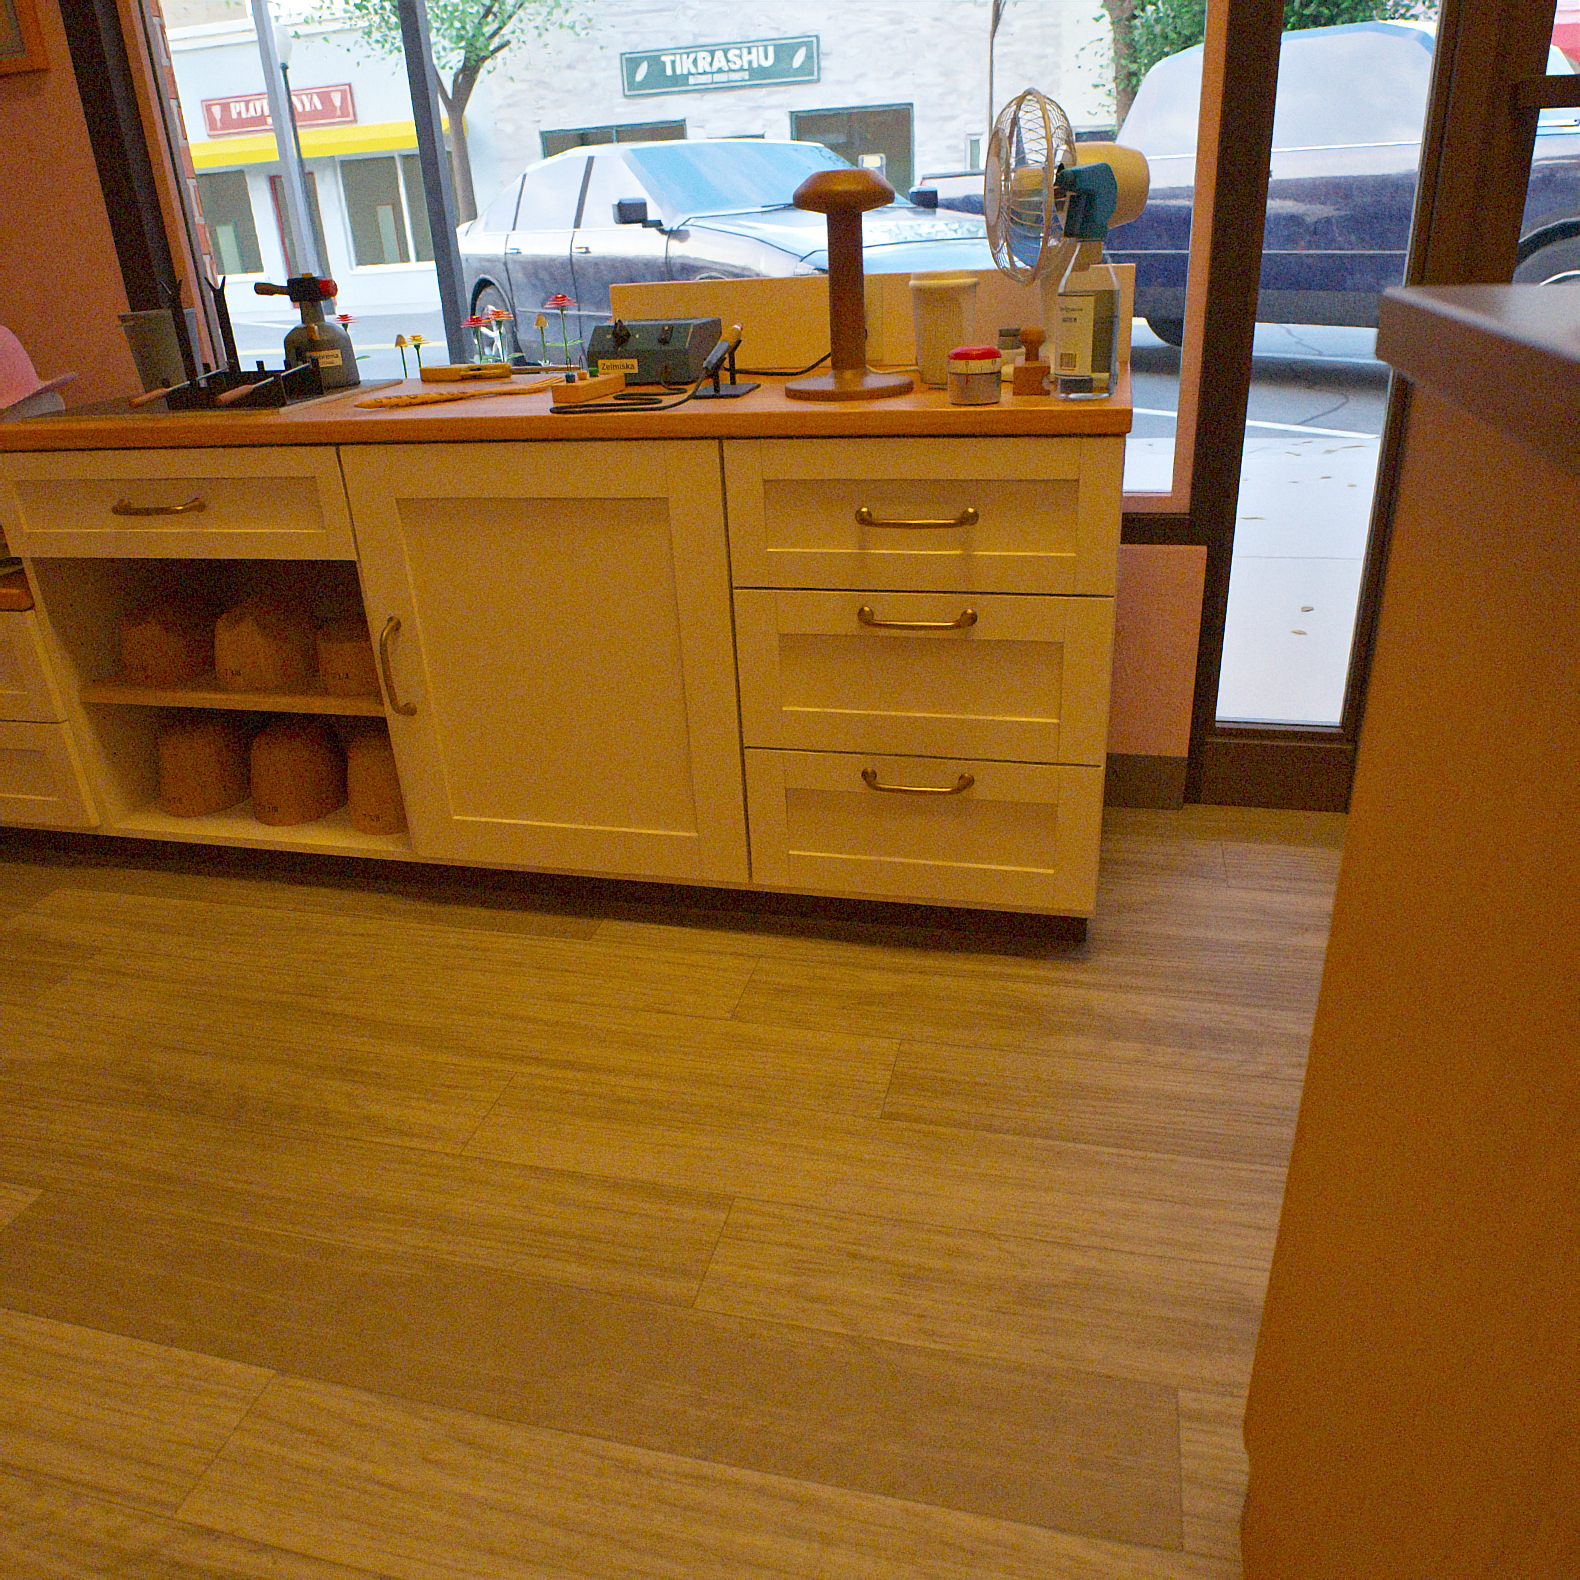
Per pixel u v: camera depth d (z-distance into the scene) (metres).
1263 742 2.012
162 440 1.648
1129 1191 1.273
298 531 1.661
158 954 1.801
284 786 1.960
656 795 1.709
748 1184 1.312
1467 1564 0.424
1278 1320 0.824
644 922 1.820
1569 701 0.391
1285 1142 1.326
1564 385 0.355
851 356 1.509
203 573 2.184
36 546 1.781
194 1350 1.140
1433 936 0.527
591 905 1.873
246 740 2.105
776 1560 0.934
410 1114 1.443
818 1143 1.365
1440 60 1.581
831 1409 1.055
